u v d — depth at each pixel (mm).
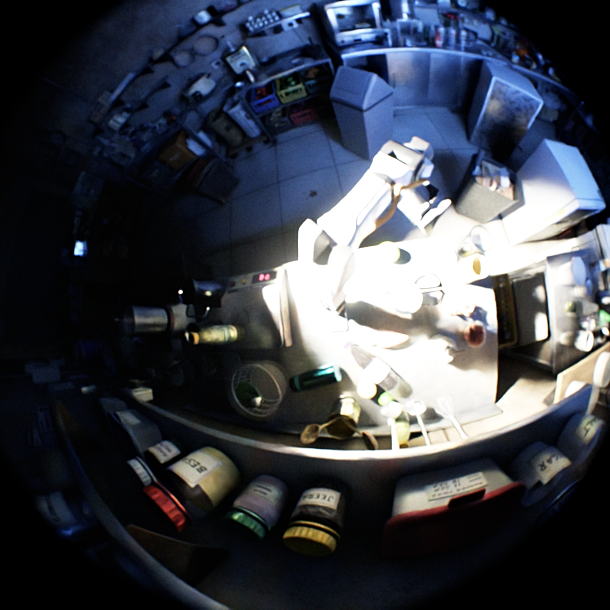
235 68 1114
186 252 2265
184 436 364
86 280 1983
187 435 360
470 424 434
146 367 1381
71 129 945
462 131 1210
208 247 2124
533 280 693
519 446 128
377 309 676
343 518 159
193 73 1151
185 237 2308
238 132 1900
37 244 1378
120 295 2989
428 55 661
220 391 882
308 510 170
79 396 726
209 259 2098
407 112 1435
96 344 1622
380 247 655
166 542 83
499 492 71
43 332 1430
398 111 1473
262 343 716
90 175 1880
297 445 590
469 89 838
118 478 266
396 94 1205
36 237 1344
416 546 88
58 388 700
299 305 779
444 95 1057
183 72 1091
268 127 1761
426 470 190
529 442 119
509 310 713
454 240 588
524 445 123
